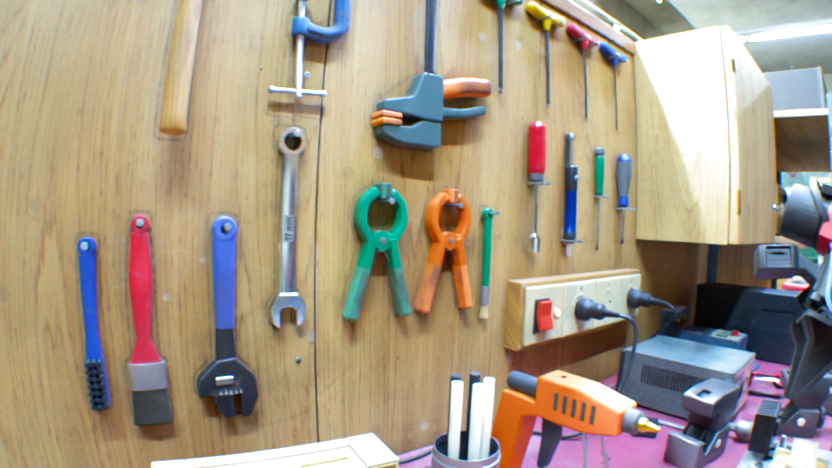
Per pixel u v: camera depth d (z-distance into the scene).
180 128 0.333
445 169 0.551
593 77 0.740
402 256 0.521
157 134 0.352
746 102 0.713
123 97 0.329
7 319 0.273
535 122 0.623
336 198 0.466
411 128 0.490
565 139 0.690
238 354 0.410
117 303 0.338
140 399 0.341
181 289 0.375
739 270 1.408
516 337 0.613
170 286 0.369
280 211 0.423
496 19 0.591
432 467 0.402
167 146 0.359
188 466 0.277
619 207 0.807
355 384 0.492
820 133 1.016
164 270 0.365
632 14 3.224
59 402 0.301
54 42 0.281
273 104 0.417
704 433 0.475
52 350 0.300
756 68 0.794
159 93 0.349
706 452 0.456
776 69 3.809
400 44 0.500
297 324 0.437
